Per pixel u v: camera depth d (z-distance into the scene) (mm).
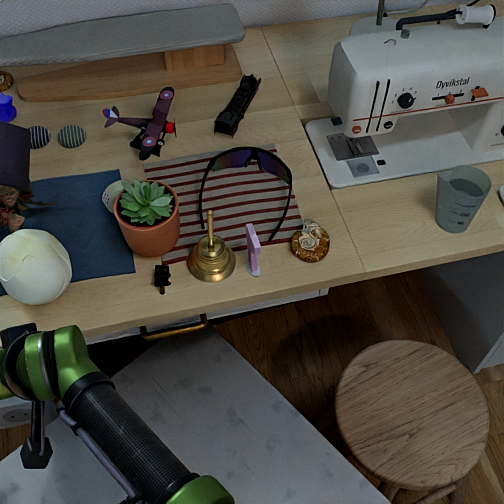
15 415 1027
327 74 1270
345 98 1015
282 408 1014
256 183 1094
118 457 496
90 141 1139
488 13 1005
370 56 981
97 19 1259
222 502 465
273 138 1160
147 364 1050
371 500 936
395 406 1179
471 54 995
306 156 1137
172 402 1013
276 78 1257
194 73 1236
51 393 557
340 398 1182
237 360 1060
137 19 1180
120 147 1133
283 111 1203
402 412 1173
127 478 491
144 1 1254
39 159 1109
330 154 1142
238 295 964
